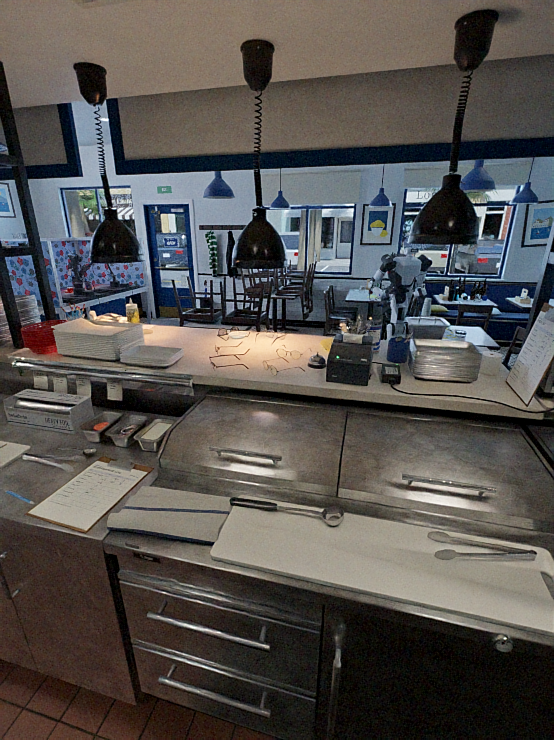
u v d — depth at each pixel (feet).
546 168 16.963
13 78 5.892
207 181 20.968
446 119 5.818
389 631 2.831
